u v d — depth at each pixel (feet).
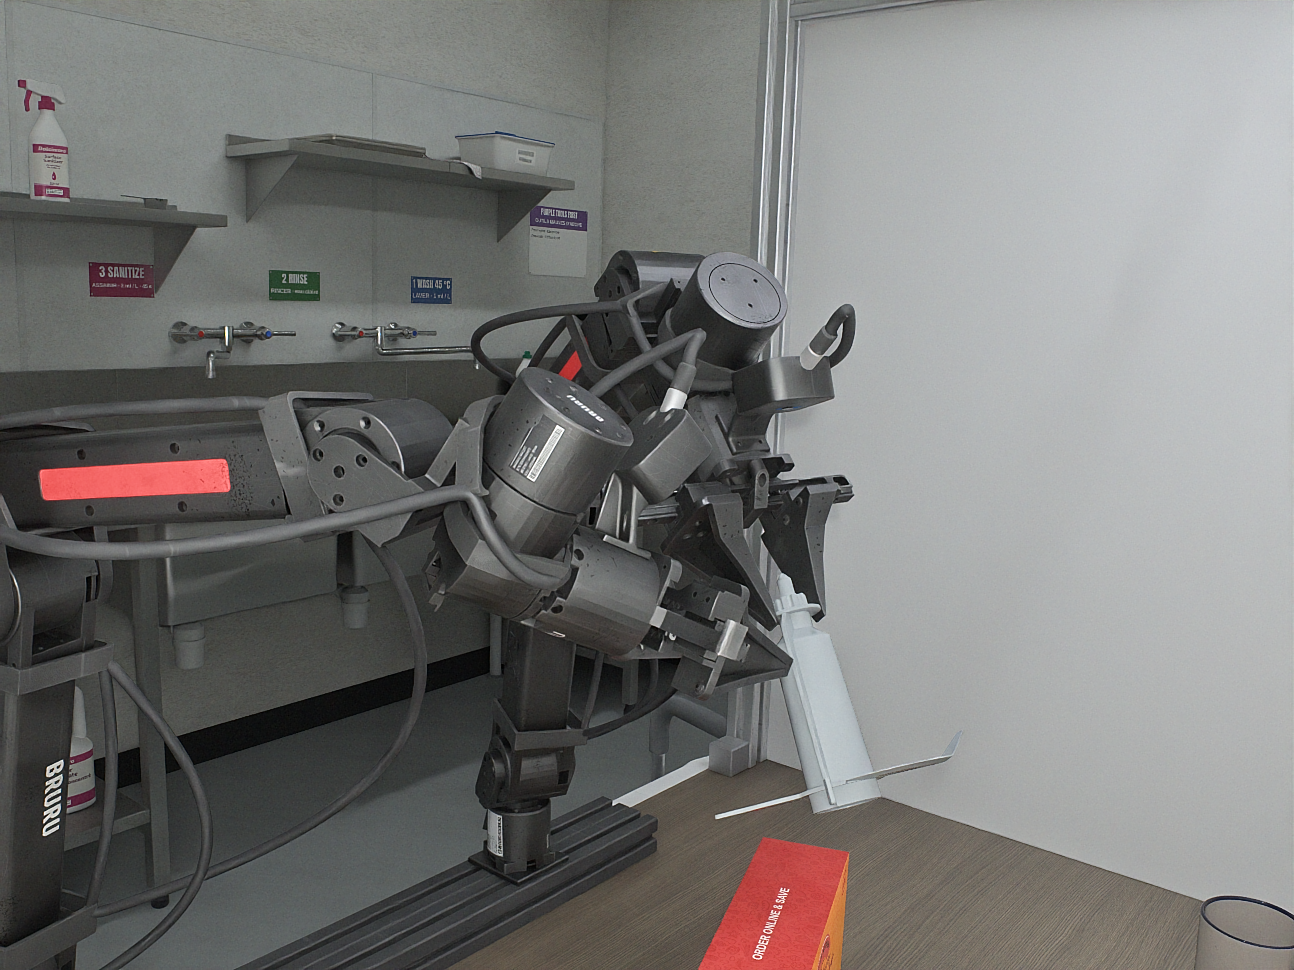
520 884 3.440
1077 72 3.699
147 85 9.251
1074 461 3.846
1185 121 3.507
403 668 12.277
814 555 2.267
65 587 2.094
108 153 9.079
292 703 11.182
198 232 9.777
